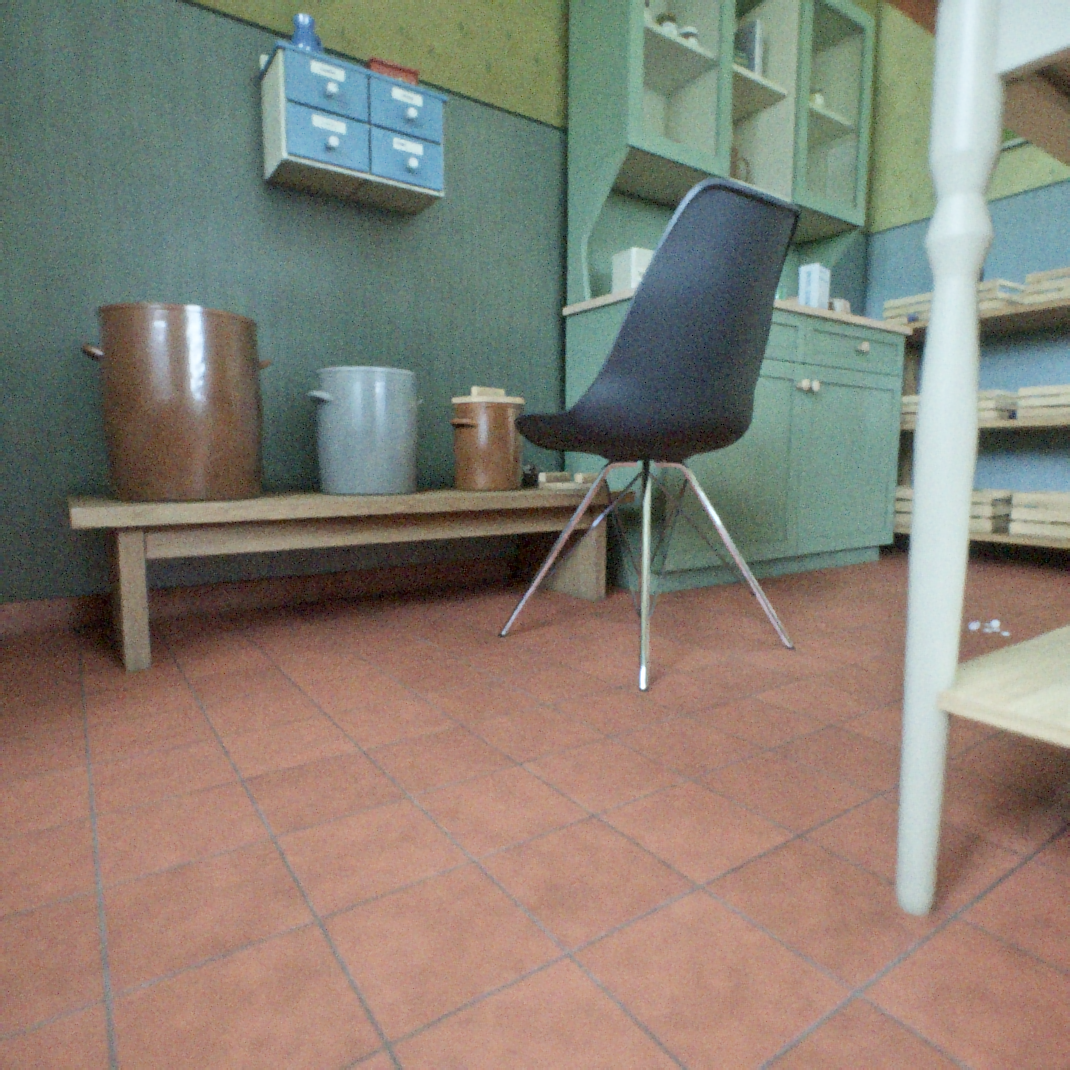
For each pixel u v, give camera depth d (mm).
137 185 1514
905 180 2971
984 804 769
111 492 1316
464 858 661
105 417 1280
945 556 543
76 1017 472
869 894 610
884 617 1672
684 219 1107
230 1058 441
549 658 1319
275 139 1562
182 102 1548
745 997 493
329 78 1552
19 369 1425
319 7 1696
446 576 2032
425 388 1947
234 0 1589
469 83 1941
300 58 1513
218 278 1621
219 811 747
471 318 2010
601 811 750
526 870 643
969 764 870
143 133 1511
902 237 2995
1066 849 681
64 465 1483
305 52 1518
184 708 1050
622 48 1906
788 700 1097
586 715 1029
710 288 1155
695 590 2001
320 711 1040
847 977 512
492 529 1640
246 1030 462
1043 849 681
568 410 1211
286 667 1255
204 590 1659
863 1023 470
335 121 1567
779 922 572
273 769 847
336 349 1794
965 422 530
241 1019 471
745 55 2227
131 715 1021
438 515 1555
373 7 1770
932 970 519
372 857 662
